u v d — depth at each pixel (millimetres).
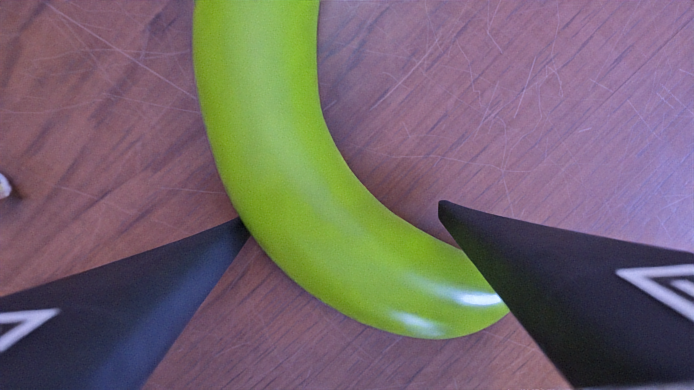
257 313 144
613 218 151
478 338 154
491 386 158
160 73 128
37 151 128
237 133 94
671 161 150
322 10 129
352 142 137
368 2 130
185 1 125
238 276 141
